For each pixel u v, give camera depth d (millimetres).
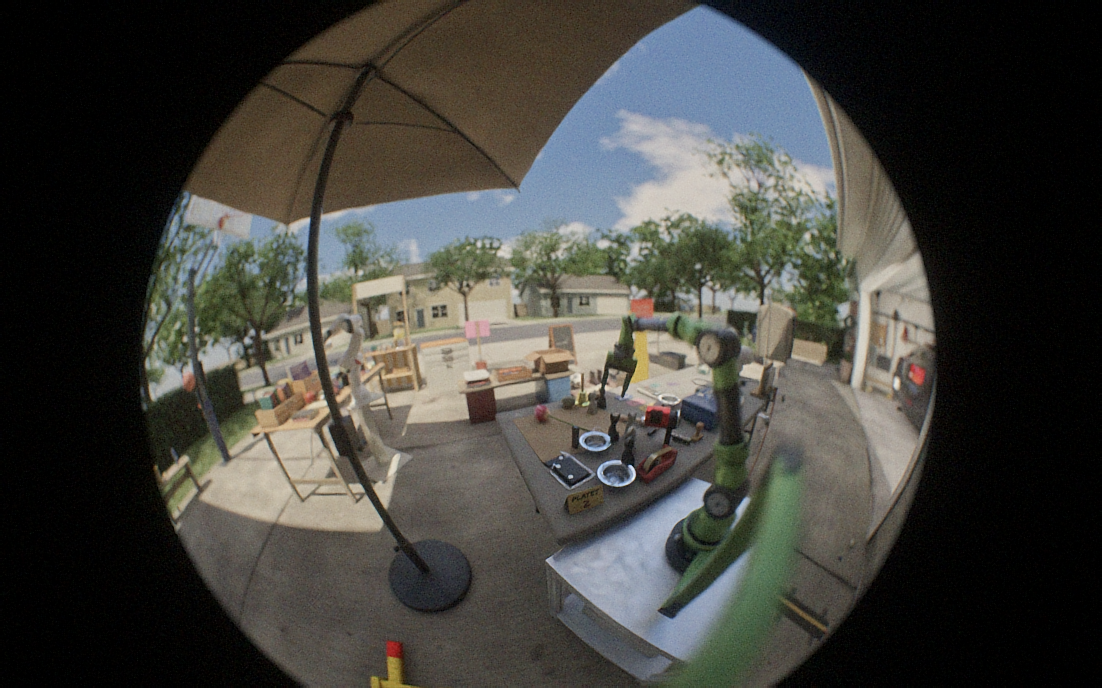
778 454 113
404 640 359
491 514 1266
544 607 651
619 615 259
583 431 901
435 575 737
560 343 4543
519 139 748
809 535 401
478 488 1507
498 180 1230
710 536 301
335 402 506
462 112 578
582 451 770
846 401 1296
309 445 1754
